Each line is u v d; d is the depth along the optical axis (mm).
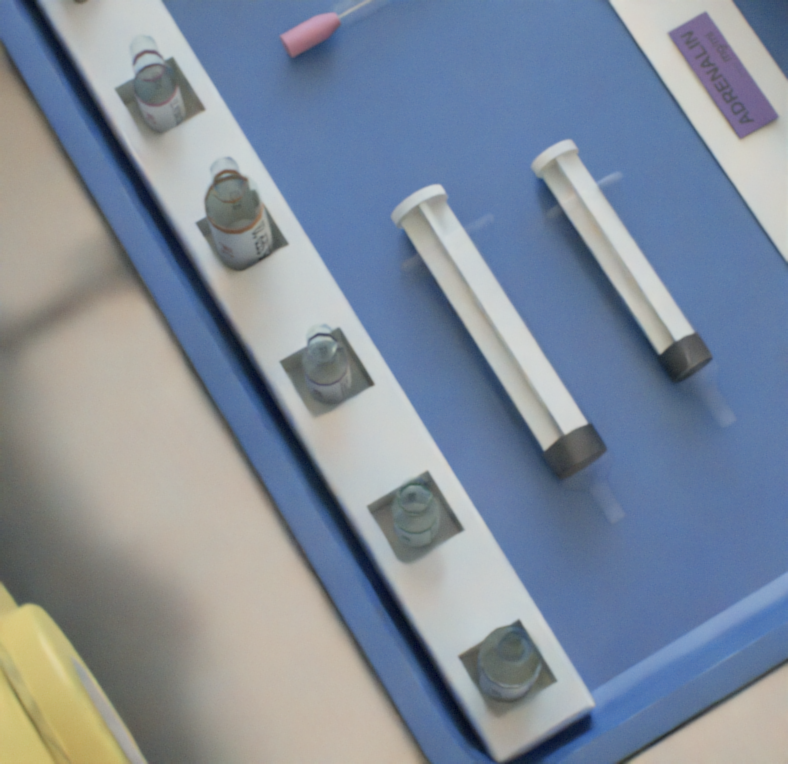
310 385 548
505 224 583
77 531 566
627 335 574
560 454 549
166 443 572
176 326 544
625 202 584
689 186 585
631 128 590
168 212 566
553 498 563
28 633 215
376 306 577
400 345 574
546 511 562
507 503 562
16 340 580
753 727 549
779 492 562
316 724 551
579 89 593
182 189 567
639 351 573
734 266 579
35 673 211
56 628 230
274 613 559
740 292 577
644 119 590
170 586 561
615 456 565
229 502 567
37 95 561
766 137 587
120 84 576
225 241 548
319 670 555
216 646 557
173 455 571
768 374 570
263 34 599
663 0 598
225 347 556
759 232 581
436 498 558
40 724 198
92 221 589
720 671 518
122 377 577
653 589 556
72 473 570
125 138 572
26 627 216
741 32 595
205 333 543
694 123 588
